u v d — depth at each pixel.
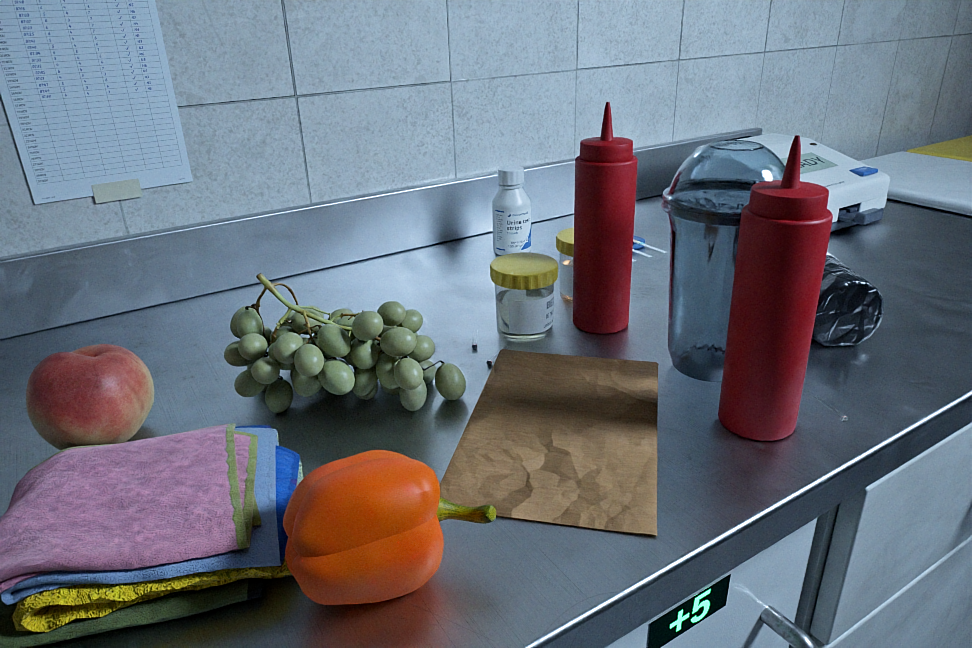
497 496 0.442
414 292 0.764
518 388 0.565
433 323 0.688
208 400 0.565
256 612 0.364
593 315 0.646
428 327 0.680
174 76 0.699
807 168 0.913
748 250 0.446
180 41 0.691
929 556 0.629
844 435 0.493
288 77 0.758
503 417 0.526
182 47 0.694
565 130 0.983
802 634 0.499
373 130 0.831
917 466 0.536
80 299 0.708
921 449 0.521
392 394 0.553
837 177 0.901
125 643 0.348
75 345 0.667
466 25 0.848
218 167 0.752
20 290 0.677
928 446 0.526
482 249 0.890
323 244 0.829
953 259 0.806
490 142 0.924
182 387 0.586
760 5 1.103
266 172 0.781
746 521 0.416
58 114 0.656
